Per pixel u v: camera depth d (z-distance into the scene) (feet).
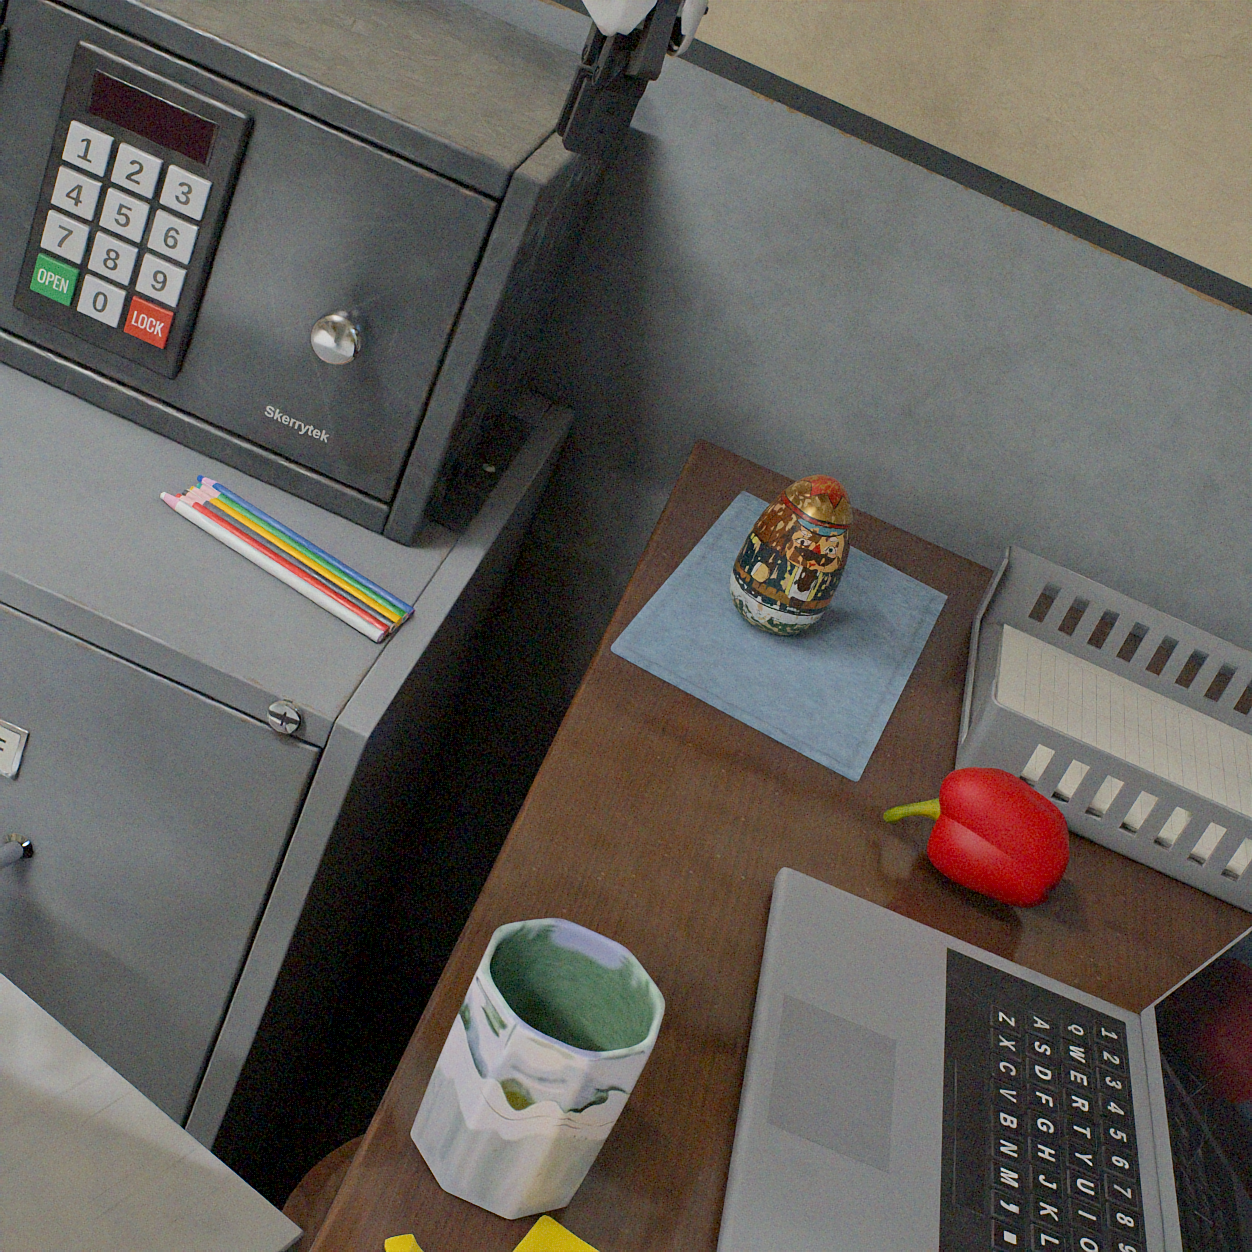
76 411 4.570
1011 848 3.965
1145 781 4.336
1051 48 4.935
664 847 3.839
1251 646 5.476
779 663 4.571
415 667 4.260
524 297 4.638
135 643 3.982
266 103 4.232
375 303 4.370
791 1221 3.068
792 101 5.113
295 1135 6.269
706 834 3.925
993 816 3.961
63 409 4.556
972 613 5.170
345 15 4.623
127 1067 4.456
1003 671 4.861
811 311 5.333
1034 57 4.952
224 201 4.314
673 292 5.388
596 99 3.705
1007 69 4.977
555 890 3.610
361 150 4.232
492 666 5.984
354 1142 4.316
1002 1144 3.391
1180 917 4.317
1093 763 4.344
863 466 5.485
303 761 4.019
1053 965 3.992
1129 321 5.174
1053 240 5.127
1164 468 5.317
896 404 5.393
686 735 4.193
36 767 4.160
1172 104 4.933
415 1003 6.542
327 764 4.010
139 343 4.493
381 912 6.447
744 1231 3.015
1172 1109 3.567
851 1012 3.543
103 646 4.001
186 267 4.393
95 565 4.099
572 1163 2.920
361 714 4.012
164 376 4.522
